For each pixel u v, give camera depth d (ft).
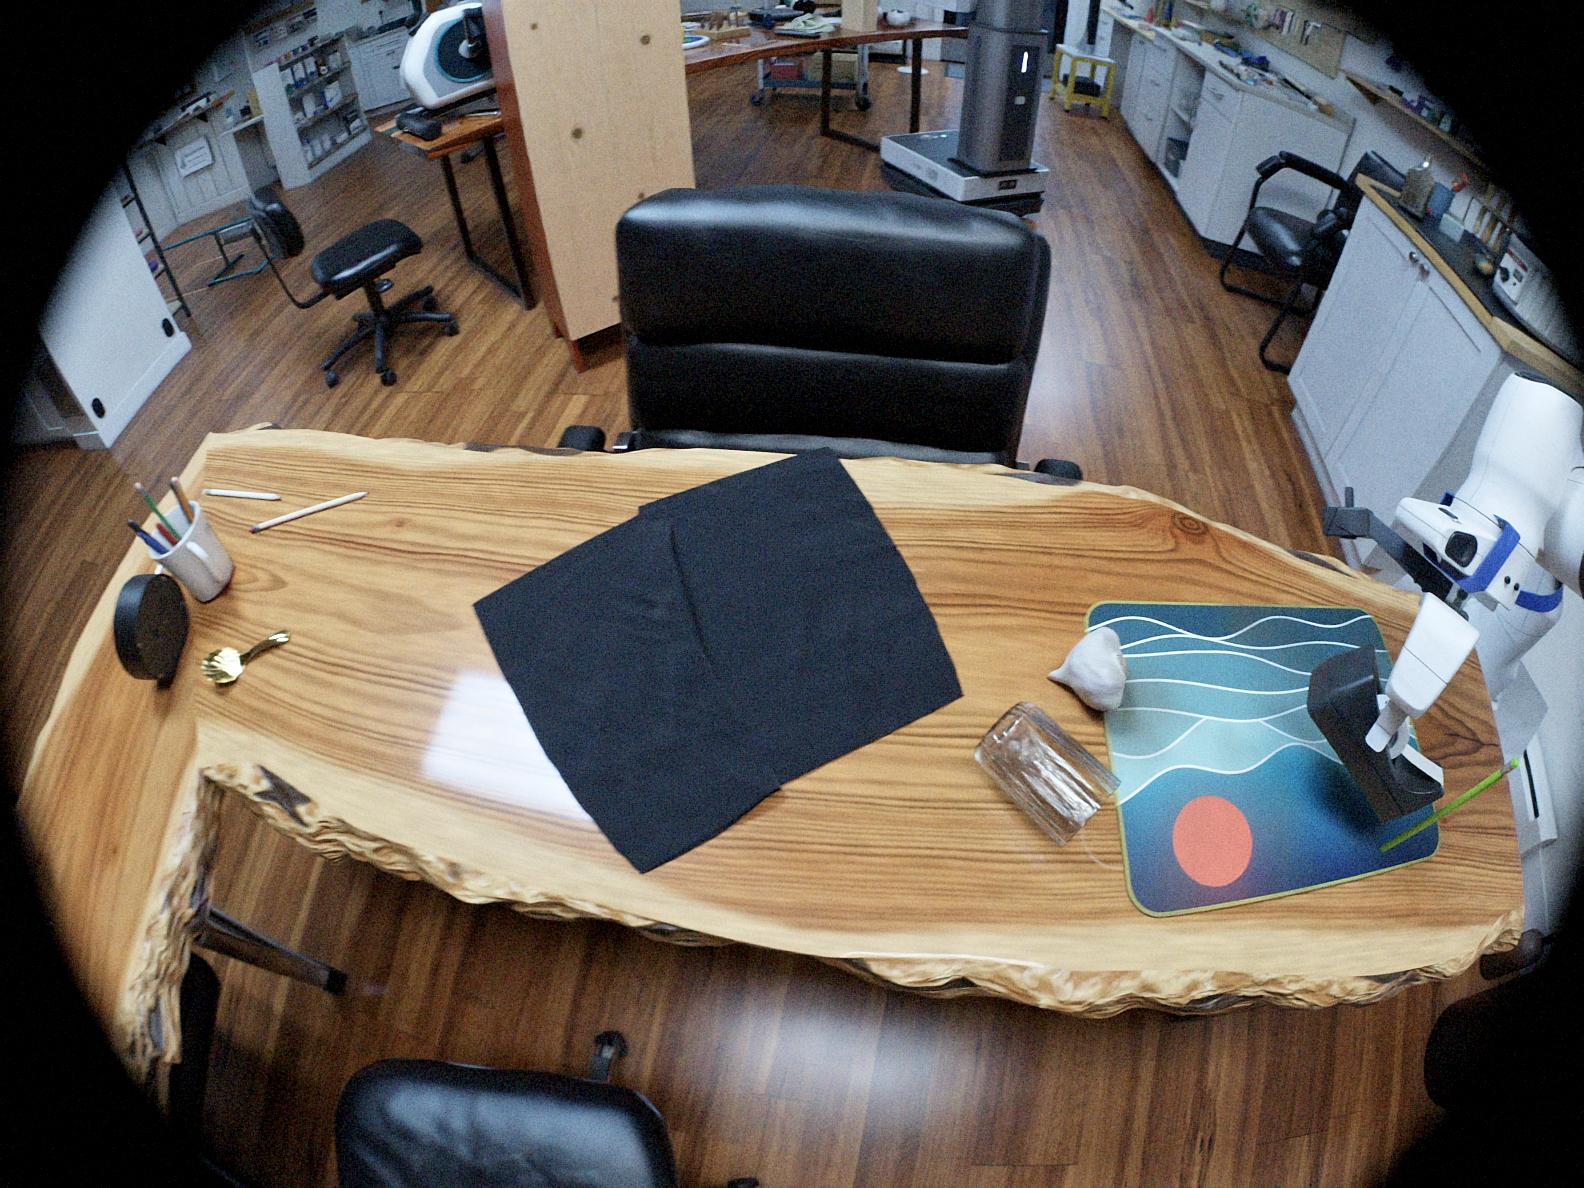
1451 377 3.529
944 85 13.439
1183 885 1.606
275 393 7.071
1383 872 1.550
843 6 7.320
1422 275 3.679
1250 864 1.619
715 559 2.206
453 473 2.467
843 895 1.650
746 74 13.917
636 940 3.861
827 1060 3.470
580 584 2.158
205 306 9.133
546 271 6.080
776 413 2.837
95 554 5.709
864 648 2.028
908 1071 3.420
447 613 2.112
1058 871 1.664
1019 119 7.319
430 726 1.892
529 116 4.450
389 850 1.731
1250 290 8.208
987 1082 3.356
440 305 7.817
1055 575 2.177
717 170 9.832
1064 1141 3.102
